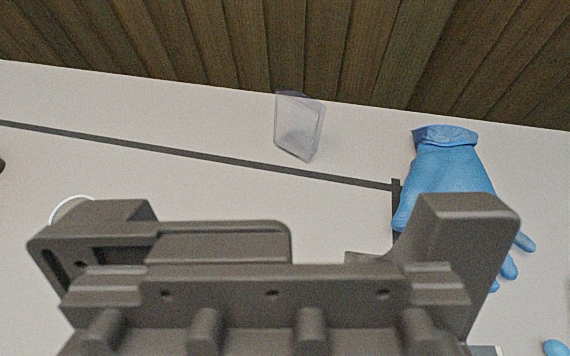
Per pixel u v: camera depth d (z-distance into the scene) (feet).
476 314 0.262
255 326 0.181
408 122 1.494
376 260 0.351
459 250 0.222
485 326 0.983
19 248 1.147
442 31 1.881
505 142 1.417
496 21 1.823
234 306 0.172
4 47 2.780
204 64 2.561
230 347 0.174
